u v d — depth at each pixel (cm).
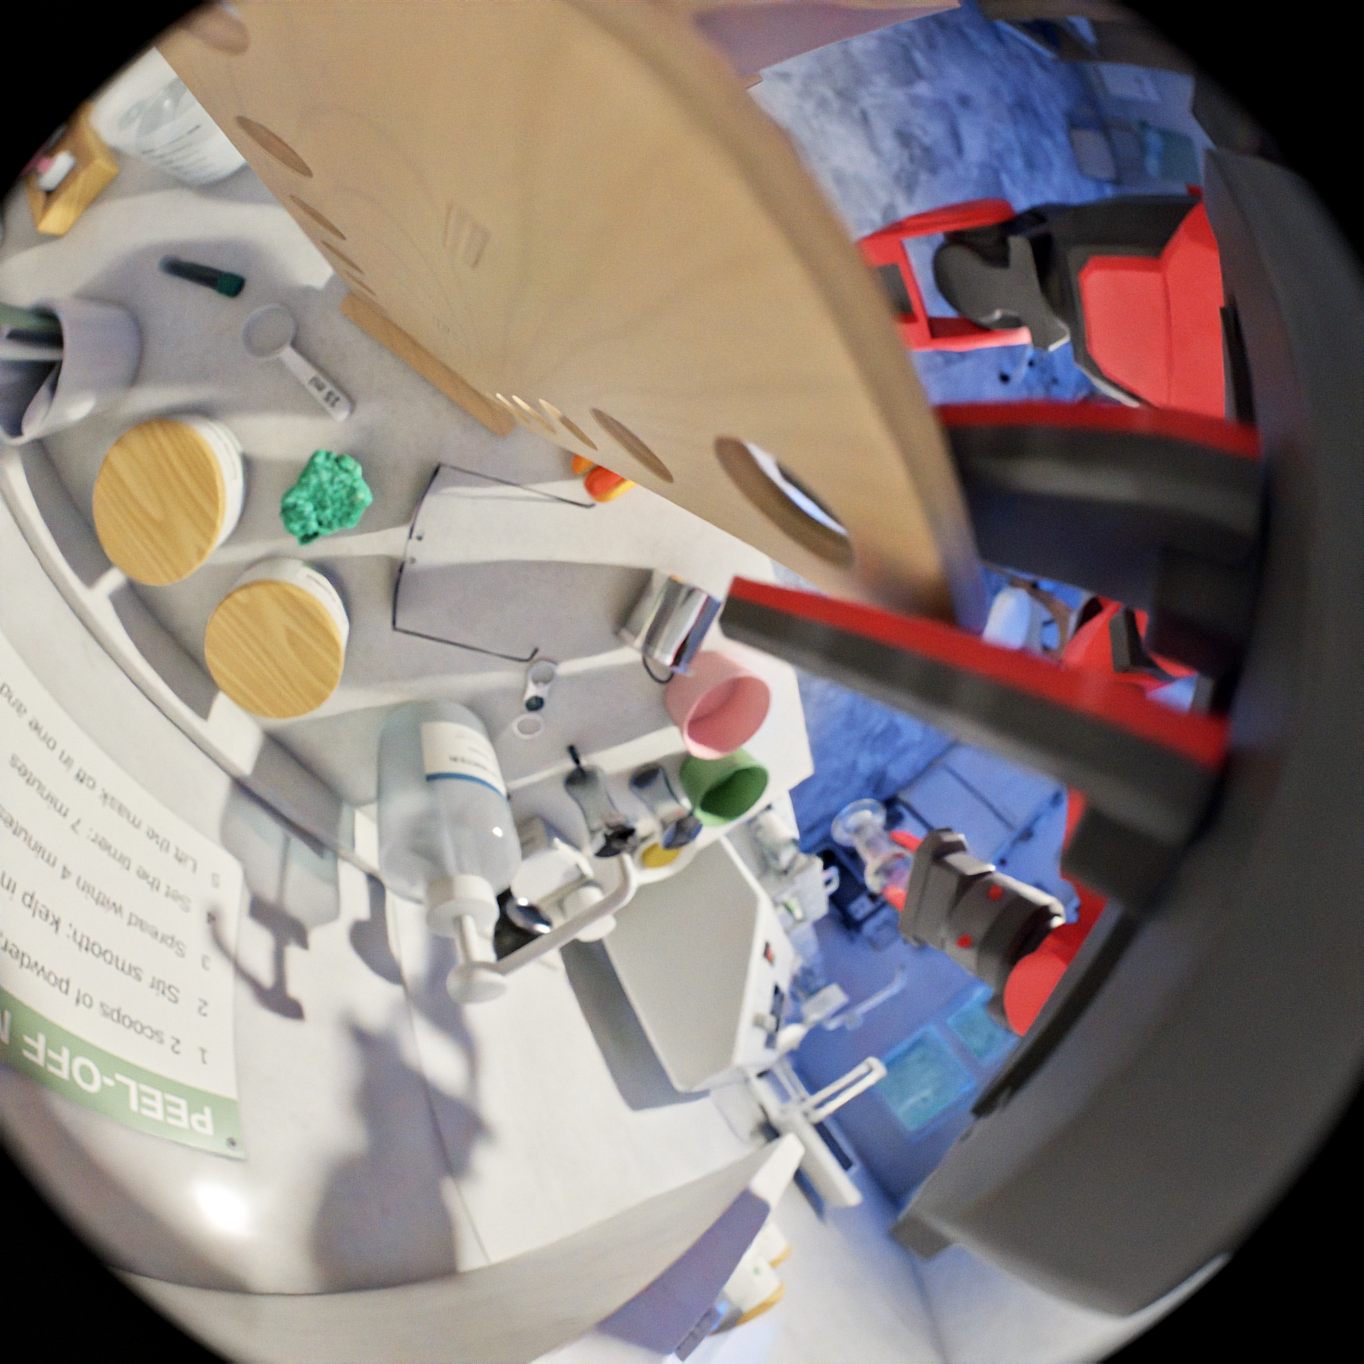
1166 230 11.5
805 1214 65.3
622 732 53.7
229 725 30.0
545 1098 39.9
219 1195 6.6
